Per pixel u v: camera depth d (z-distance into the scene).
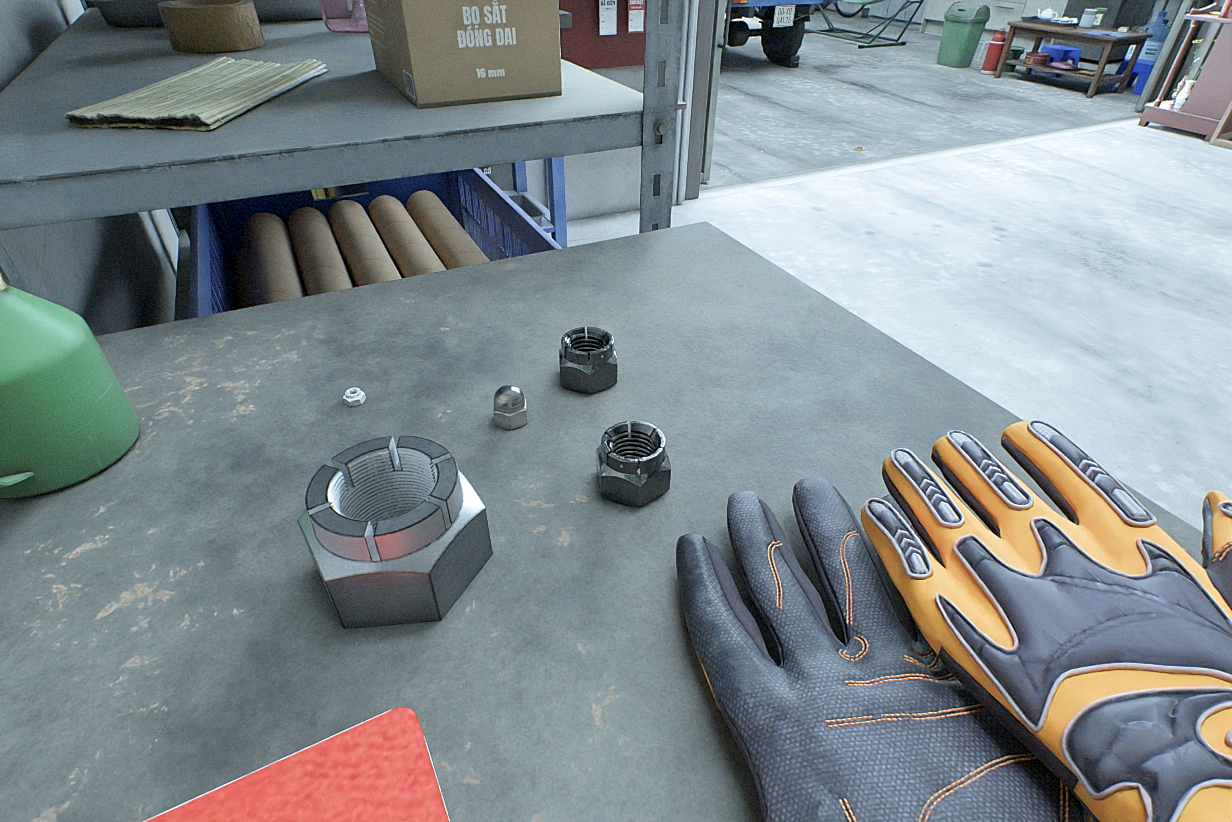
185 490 0.342
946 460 0.296
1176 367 2.026
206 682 0.258
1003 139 4.087
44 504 0.333
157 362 0.437
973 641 0.220
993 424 0.399
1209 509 0.247
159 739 0.241
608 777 0.233
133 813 0.221
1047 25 5.283
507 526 0.326
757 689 0.232
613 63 2.591
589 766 0.236
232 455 0.365
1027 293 2.409
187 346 0.453
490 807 0.224
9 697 0.252
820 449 0.378
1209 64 4.025
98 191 0.450
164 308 1.166
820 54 6.474
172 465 0.357
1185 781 0.172
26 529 0.319
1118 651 0.202
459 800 0.226
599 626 0.282
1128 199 3.245
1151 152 3.916
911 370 0.445
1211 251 2.748
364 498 0.301
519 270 0.558
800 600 0.266
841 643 0.254
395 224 1.053
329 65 0.744
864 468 0.365
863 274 2.513
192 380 0.421
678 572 0.288
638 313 0.502
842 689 0.226
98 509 0.331
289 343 0.459
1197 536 0.329
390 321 0.486
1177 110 4.237
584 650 0.272
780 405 0.411
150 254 1.183
